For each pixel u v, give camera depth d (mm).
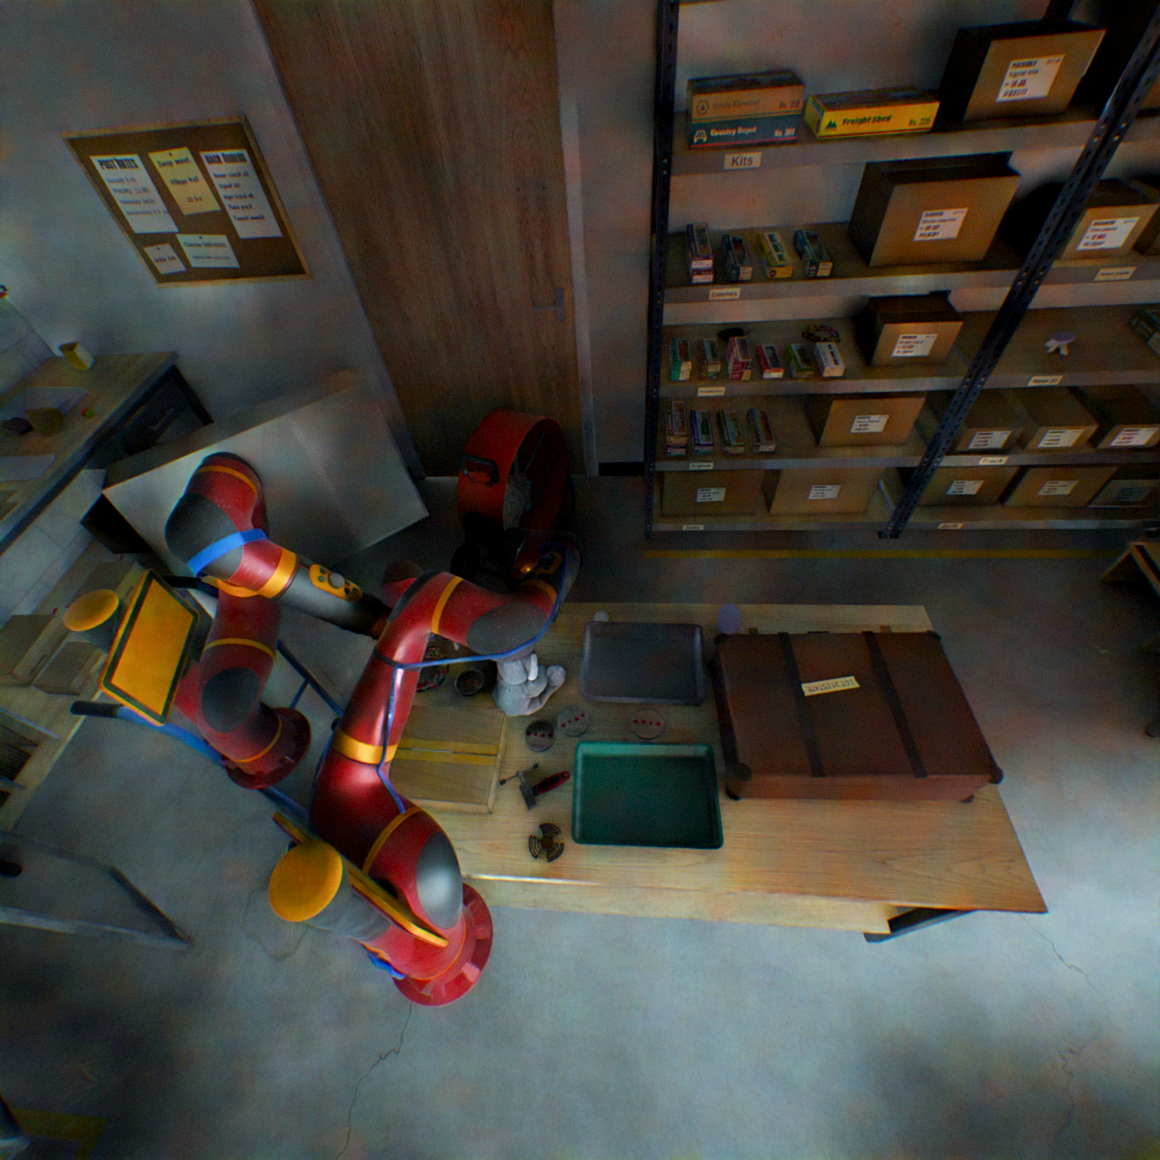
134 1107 1629
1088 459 2313
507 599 930
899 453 2385
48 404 2443
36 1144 1596
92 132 2083
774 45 1781
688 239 1955
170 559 2427
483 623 889
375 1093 1605
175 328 2702
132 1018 1766
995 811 1163
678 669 1433
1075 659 2271
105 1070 1689
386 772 963
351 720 919
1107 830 1873
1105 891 1765
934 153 1561
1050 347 2108
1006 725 2124
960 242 1796
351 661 2560
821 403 2405
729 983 1697
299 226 2302
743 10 1725
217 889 1988
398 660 914
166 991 1805
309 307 2571
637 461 3138
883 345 2091
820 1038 1600
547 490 2676
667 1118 1522
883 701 1181
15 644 2448
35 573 2769
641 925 1811
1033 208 2072
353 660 2562
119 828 2157
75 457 2246
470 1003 1719
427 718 1334
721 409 2690
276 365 2822
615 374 2726
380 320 2598
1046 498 2613
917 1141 1456
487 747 1275
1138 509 2590
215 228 2322
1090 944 1684
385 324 2611
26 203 2308
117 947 1897
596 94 1906
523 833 1213
